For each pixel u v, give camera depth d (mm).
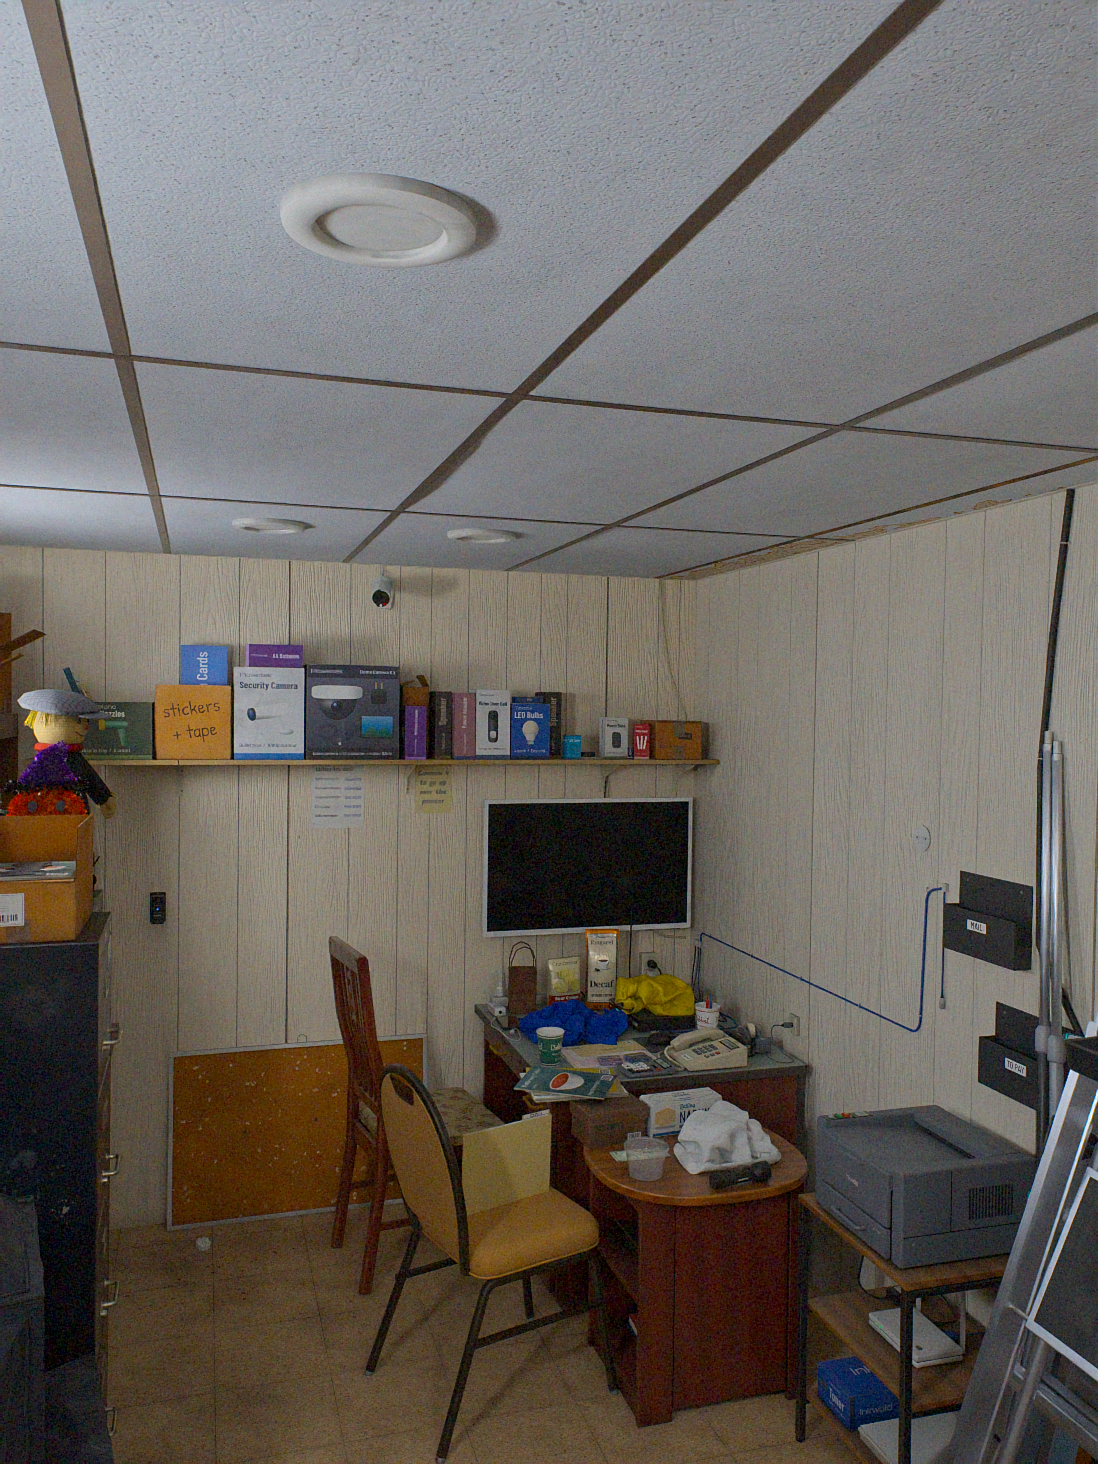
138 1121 4010
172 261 1336
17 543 3781
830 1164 2764
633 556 3849
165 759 3781
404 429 2124
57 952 2479
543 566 4177
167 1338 3322
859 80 934
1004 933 2740
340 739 3944
